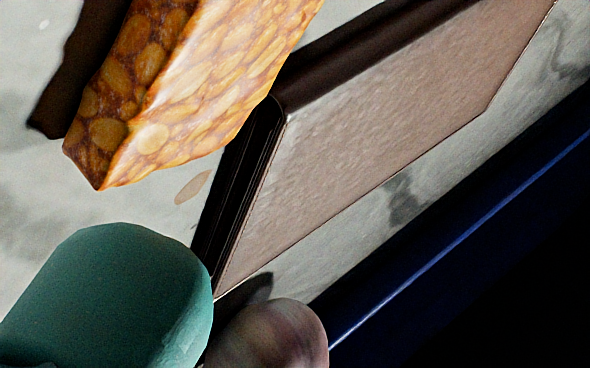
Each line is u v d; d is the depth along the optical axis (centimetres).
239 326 40.9
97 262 12.7
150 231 13.4
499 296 200.9
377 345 77.1
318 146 30.5
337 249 47.1
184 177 28.4
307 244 42.8
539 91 52.6
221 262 32.9
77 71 20.6
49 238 25.3
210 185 30.2
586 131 59.2
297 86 27.4
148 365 12.4
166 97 20.5
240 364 40.6
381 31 29.3
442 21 30.3
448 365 195.1
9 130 20.4
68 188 24.0
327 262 47.6
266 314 41.1
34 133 21.2
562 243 207.3
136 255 12.8
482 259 82.2
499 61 37.8
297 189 32.1
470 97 38.7
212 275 33.7
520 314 199.8
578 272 205.2
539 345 199.0
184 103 21.1
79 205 25.1
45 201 23.7
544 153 59.6
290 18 21.7
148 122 20.8
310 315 42.1
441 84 34.7
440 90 35.2
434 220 58.3
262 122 28.4
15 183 22.1
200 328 13.2
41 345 12.1
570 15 45.4
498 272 83.4
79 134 21.2
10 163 21.4
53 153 22.3
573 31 48.1
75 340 12.1
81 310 12.3
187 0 19.0
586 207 210.7
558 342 199.5
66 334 12.2
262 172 29.0
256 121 28.0
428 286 73.3
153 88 20.0
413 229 56.0
